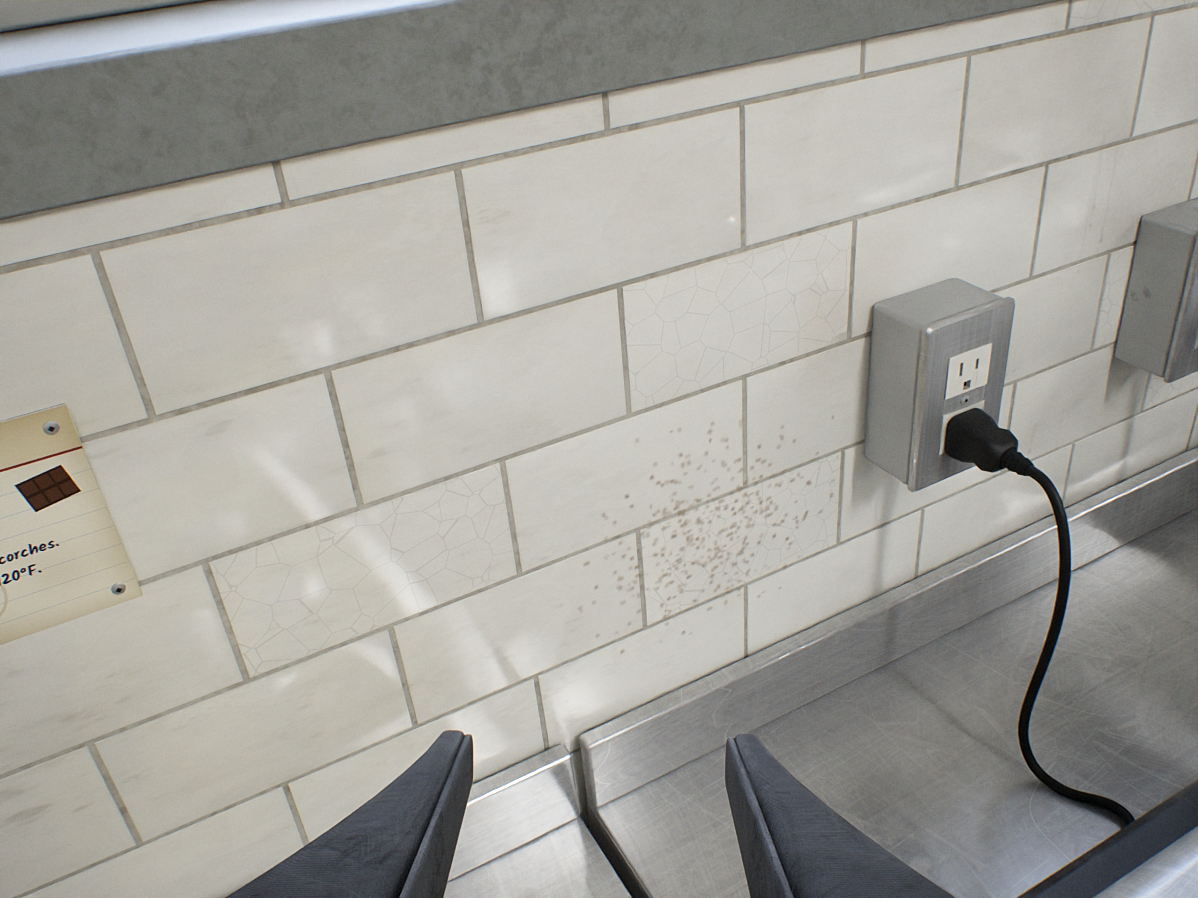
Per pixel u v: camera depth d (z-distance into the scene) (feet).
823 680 2.423
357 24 1.331
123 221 1.321
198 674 1.669
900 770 2.253
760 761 0.451
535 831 2.159
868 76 1.794
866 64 1.777
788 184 1.809
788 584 2.297
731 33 1.598
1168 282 2.313
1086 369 2.488
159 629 1.600
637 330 1.791
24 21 1.459
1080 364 2.467
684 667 2.250
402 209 1.493
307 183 1.412
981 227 2.093
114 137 1.253
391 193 1.475
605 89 1.538
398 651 1.853
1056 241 2.225
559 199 1.607
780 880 0.343
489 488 1.787
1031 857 2.045
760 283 1.877
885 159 1.891
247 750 1.783
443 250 1.552
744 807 0.423
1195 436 2.886
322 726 1.839
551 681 2.070
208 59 1.265
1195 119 2.279
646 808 2.220
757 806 0.405
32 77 1.185
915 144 1.910
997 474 2.507
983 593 2.595
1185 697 2.362
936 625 2.555
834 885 0.335
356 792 1.948
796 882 0.345
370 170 1.446
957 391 2.020
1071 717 2.340
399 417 1.641
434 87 1.415
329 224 1.451
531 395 1.744
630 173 1.648
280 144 1.350
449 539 1.793
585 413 1.815
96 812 1.690
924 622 2.523
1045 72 1.989
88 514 1.460
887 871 0.345
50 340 1.341
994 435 1.987
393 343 1.579
